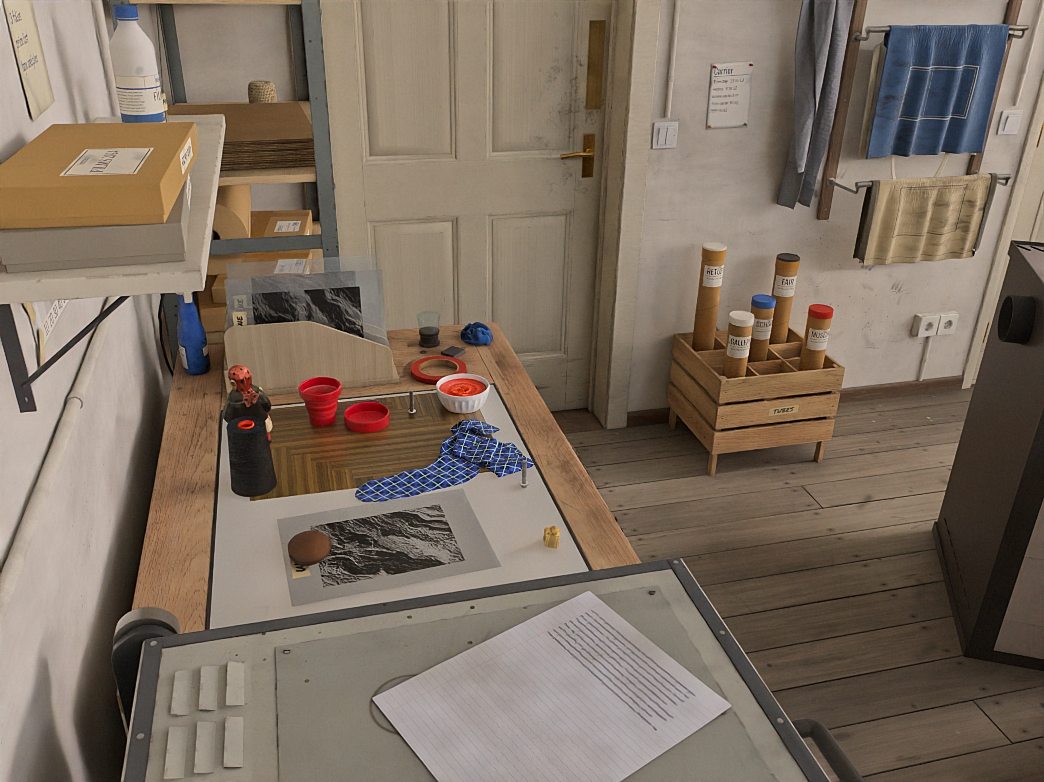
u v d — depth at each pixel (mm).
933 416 3652
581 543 1345
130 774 811
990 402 2520
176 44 2526
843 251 3430
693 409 3263
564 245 3313
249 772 816
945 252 3316
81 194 867
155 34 2529
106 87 1703
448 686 909
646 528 2925
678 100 3001
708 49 2950
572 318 3440
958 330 3747
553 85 3035
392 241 3131
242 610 1200
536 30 2942
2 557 882
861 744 2167
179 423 1640
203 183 1191
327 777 811
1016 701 2300
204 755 829
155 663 931
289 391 1750
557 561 1306
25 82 1132
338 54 2819
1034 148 3431
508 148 3096
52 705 993
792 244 3359
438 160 3047
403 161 3019
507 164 3110
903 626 2538
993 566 2308
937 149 3220
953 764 2121
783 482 3189
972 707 2279
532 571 1285
